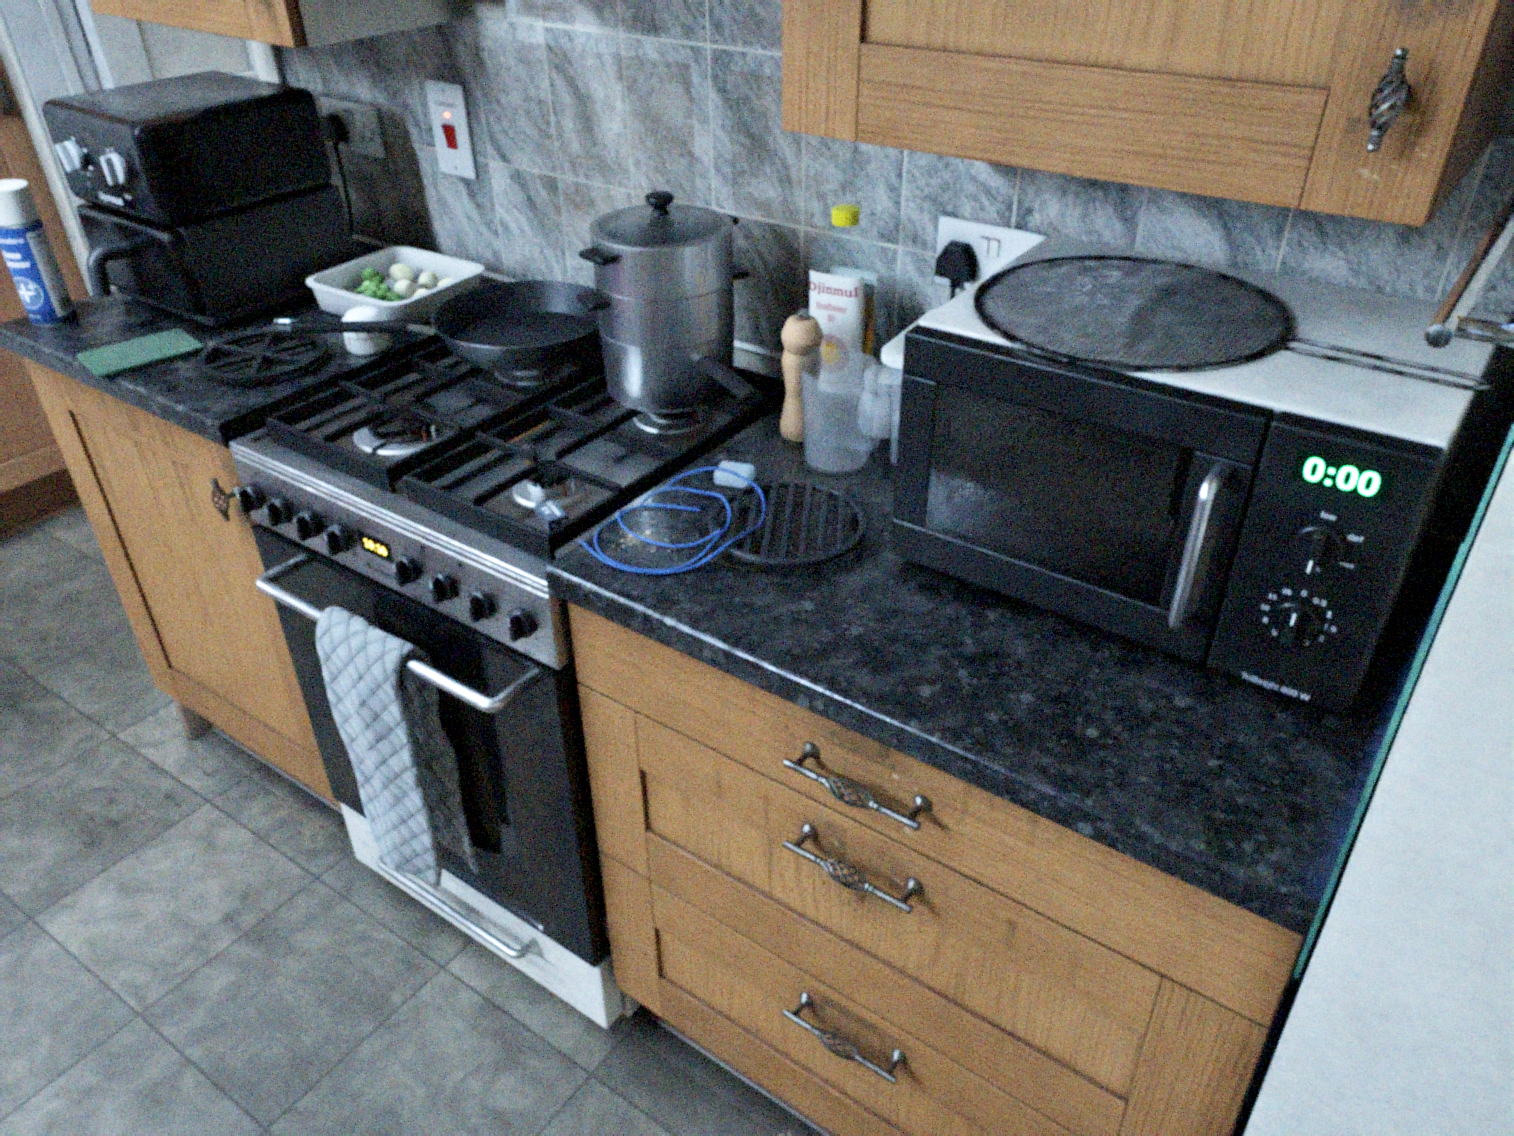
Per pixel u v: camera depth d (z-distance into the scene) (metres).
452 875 1.813
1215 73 0.934
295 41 1.577
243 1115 1.705
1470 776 0.652
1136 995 1.057
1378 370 1.005
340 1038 1.804
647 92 1.637
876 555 1.267
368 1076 1.750
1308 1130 0.852
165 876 2.079
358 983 1.885
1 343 1.854
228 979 1.897
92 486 1.982
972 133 1.067
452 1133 1.674
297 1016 1.838
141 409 1.669
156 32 2.809
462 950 1.934
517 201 1.894
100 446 1.899
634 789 1.408
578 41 1.668
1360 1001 0.770
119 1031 1.824
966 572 1.192
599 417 1.635
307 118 1.824
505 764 1.520
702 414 1.631
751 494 1.381
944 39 1.050
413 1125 1.686
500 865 1.673
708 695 1.230
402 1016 1.833
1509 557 0.587
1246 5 0.900
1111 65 0.977
